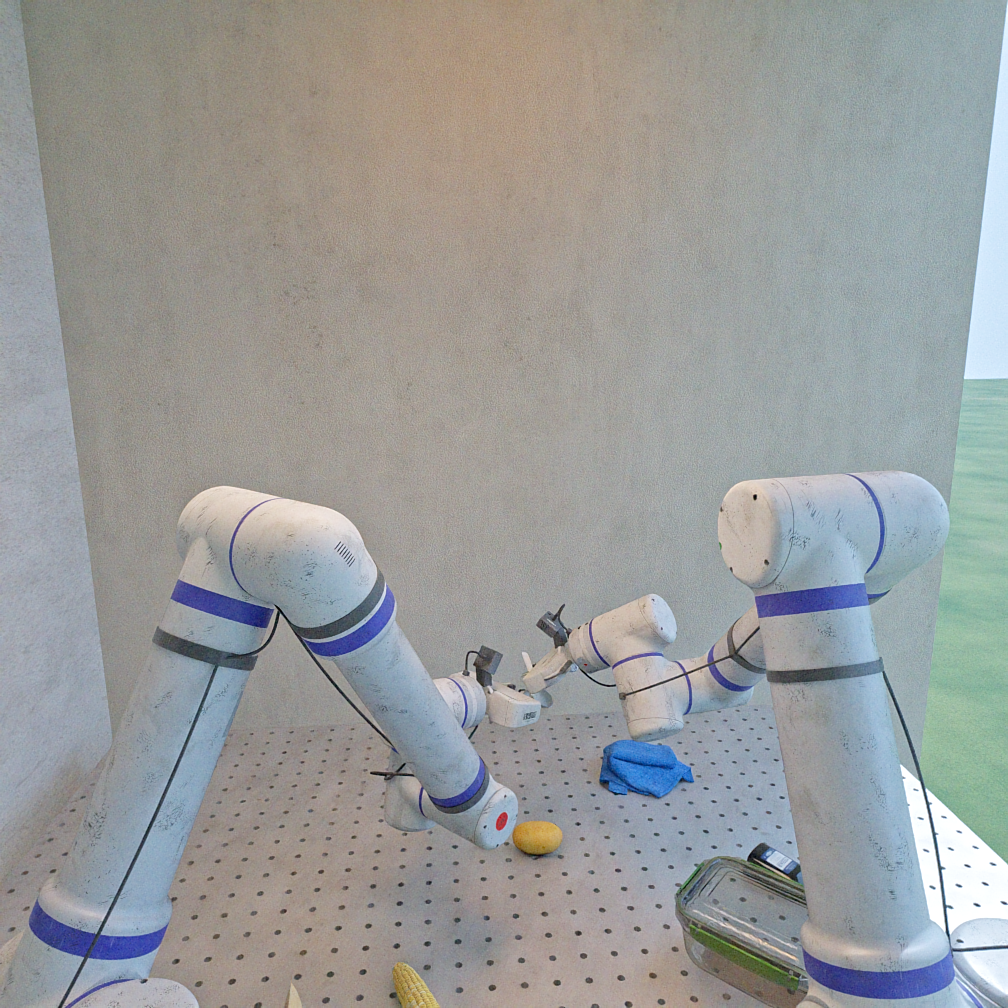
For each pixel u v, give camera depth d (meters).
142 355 2.006
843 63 1.964
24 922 1.372
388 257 1.993
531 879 1.470
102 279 1.961
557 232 2.006
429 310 2.027
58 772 1.923
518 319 2.046
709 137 1.981
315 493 2.109
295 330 2.016
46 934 0.907
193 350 2.011
